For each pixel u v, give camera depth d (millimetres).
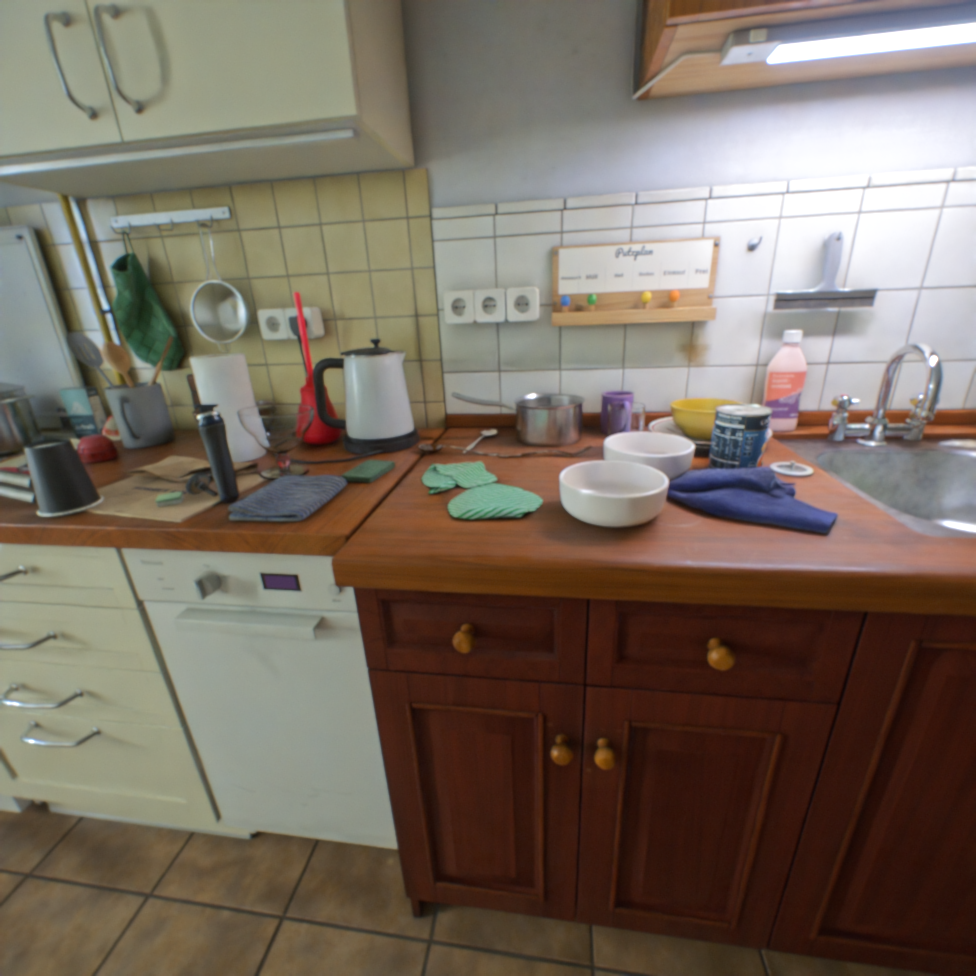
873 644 601
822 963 909
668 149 981
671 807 756
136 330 1238
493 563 596
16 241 1219
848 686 628
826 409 1110
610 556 590
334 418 1093
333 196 1098
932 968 804
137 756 1024
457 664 711
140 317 1238
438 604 686
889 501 1011
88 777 1080
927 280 991
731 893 818
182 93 788
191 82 780
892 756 666
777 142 951
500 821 827
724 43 753
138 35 767
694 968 910
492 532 666
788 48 725
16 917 1035
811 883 771
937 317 1012
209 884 1081
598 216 1035
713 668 653
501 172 1039
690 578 560
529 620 668
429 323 1171
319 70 749
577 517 676
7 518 791
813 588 542
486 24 950
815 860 751
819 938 812
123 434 1176
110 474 997
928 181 930
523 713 724
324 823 1011
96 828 1212
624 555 591
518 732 749
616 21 919
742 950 932
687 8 675
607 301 1086
